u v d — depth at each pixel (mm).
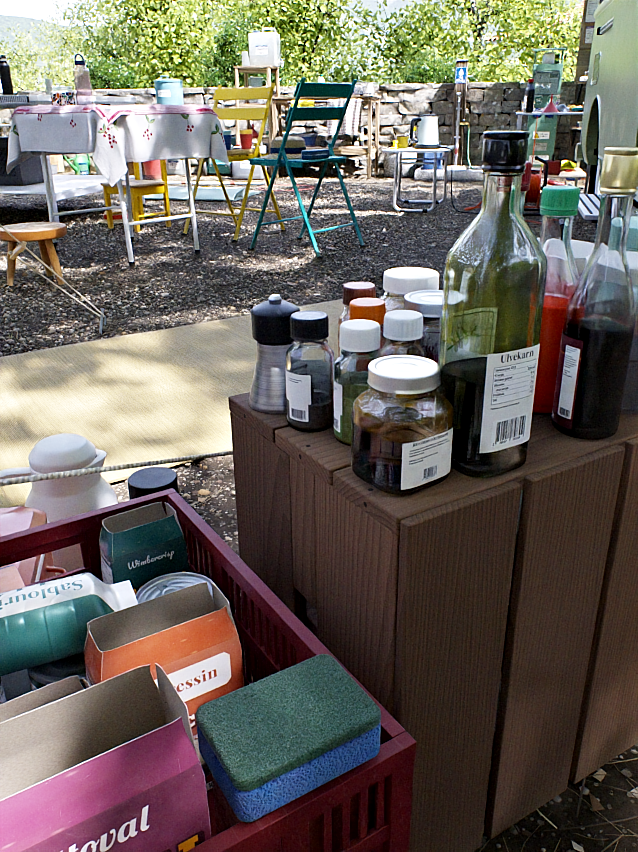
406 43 10500
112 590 607
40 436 1685
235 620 669
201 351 2262
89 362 2176
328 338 2375
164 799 381
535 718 711
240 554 826
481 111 7754
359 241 3886
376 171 8107
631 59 2642
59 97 3601
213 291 3030
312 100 7459
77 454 1099
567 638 692
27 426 1740
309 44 11741
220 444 1634
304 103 7478
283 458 672
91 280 3251
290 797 404
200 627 532
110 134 3140
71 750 411
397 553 542
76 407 1848
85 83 9623
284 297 2942
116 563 664
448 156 8006
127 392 1941
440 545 548
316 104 8102
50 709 389
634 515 681
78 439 1126
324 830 441
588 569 670
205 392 1934
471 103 7755
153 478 879
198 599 574
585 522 641
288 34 11668
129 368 2122
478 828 725
